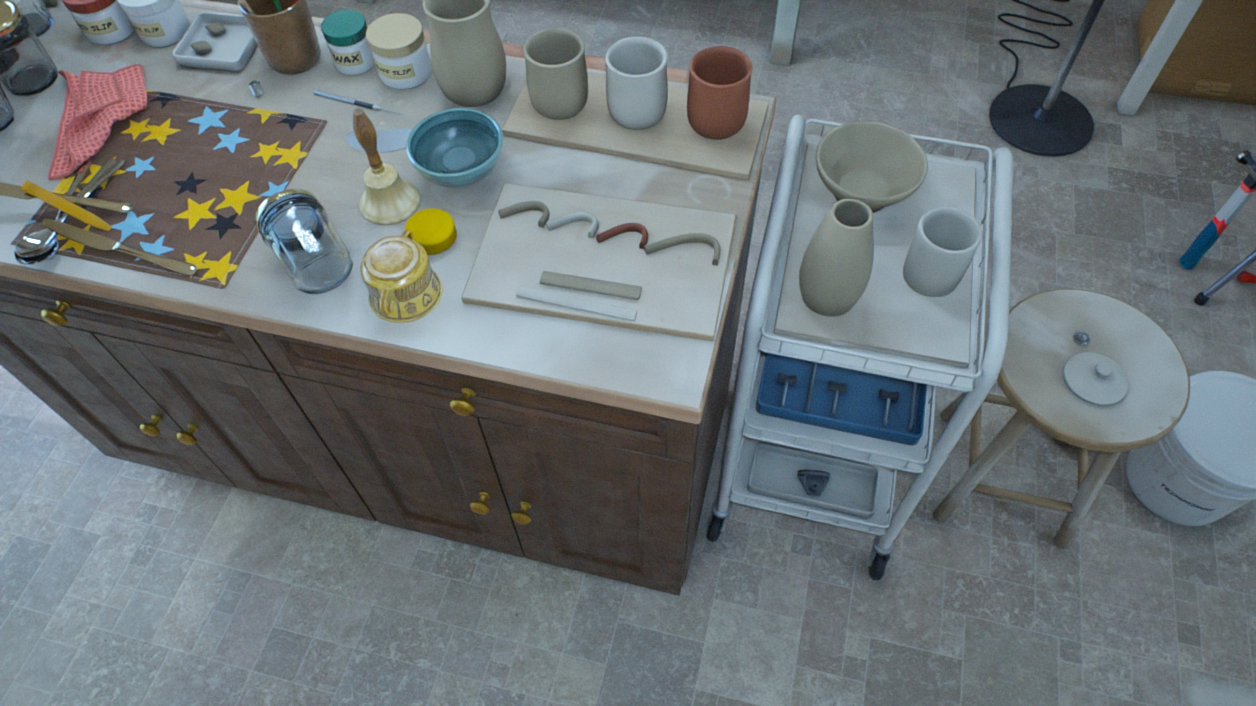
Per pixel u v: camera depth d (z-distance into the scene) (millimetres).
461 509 1602
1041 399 1468
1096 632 1712
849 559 1801
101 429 1738
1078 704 1642
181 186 1232
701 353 1067
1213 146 2406
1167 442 1712
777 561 1801
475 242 1168
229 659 1717
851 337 1241
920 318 1256
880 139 1376
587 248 1143
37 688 1695
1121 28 2680
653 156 1231
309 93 1333
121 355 1389
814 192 1389
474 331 1091
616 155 1246
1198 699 1642
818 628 1727
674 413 1043
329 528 1859
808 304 1258
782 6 2458
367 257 1063
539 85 1220
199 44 1372
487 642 1725
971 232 1229
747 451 1749
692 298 1097
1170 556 1791
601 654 1708
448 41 1211
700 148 1237
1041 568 1783
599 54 2663
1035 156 2399
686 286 1107
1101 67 2587
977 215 1373
